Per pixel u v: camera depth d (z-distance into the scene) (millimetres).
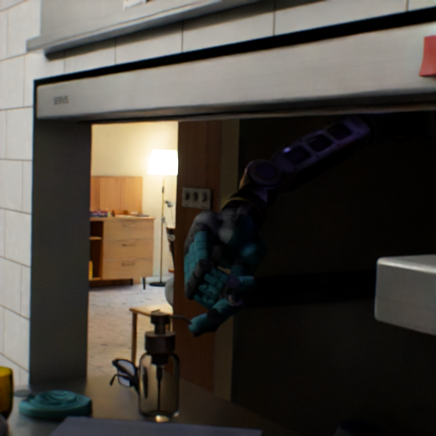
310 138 1736
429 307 358
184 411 1426
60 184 1581
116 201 9027
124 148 9057
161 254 9185
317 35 899
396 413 3708
